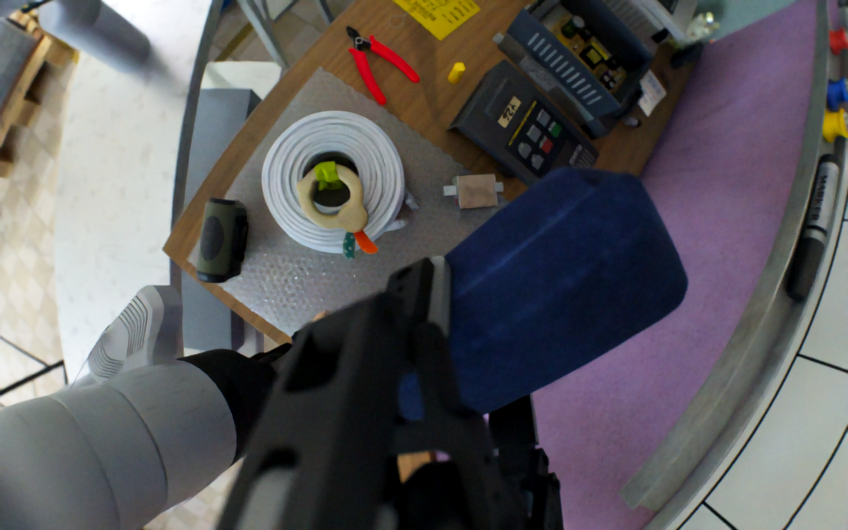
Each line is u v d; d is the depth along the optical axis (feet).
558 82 1.248
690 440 0.426
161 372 0.419
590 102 1.194
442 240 1.382
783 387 0.421
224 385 0.497
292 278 1.330
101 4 0.967
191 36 1.458
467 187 1.267
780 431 0.376
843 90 0.404
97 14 0.961
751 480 0.369
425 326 0.250
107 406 0.292
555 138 1.291
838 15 0.511
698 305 0.809
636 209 0.235
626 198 0.242
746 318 0.460
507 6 1.316
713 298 0.769
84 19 0.906
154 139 1.495
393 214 1.175
